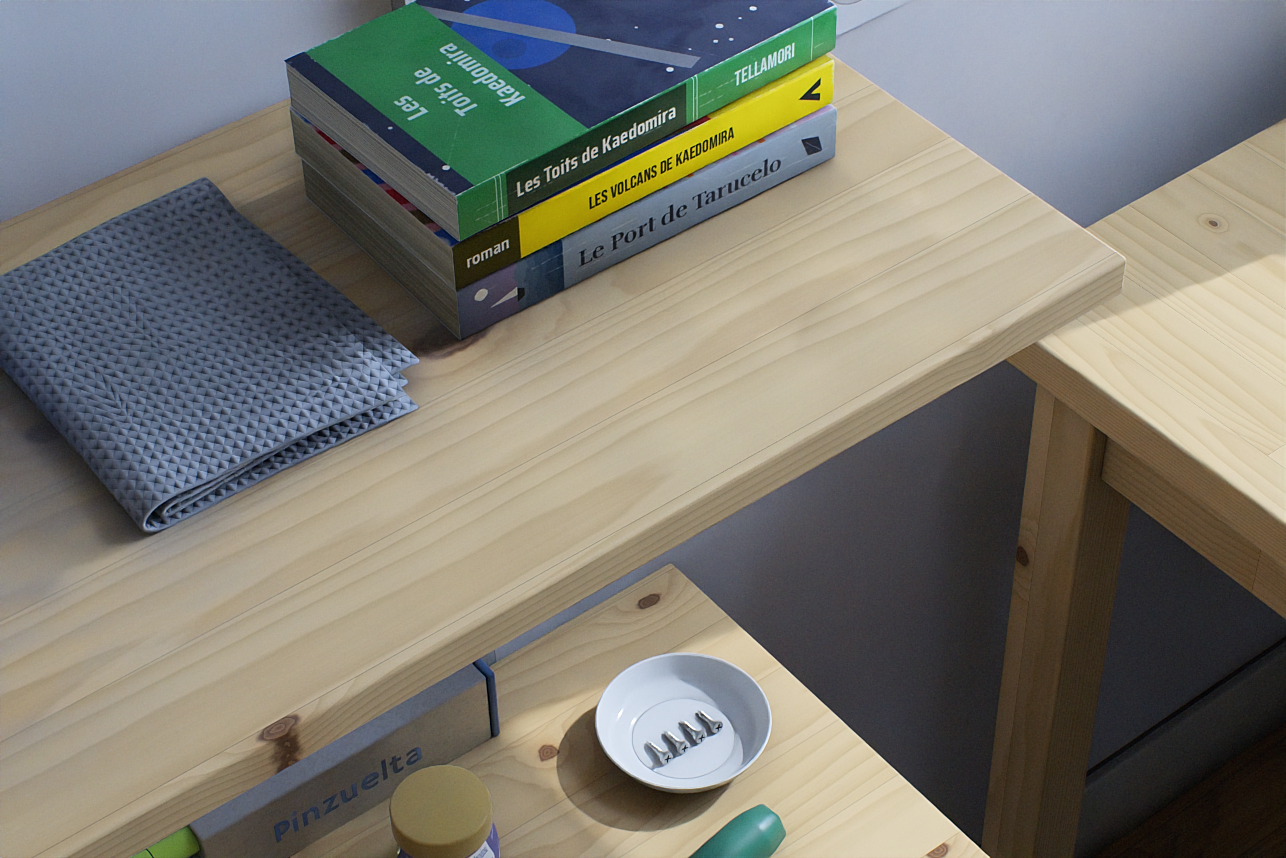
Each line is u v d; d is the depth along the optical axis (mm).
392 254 926
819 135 969
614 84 906
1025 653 1517
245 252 927
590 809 1254
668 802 1257
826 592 1527
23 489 857
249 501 851
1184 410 1274
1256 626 1961
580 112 894
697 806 1255
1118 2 1376
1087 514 1410
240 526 842
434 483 856
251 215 964
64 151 982
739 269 936
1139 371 1296
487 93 903
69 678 794
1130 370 1297
